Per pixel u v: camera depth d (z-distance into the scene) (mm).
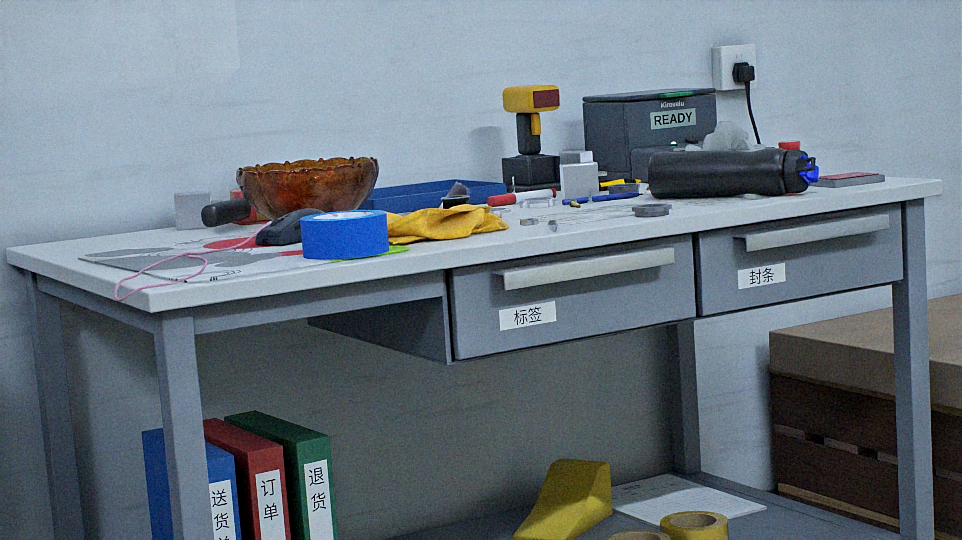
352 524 2863
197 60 2642
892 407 2987
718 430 3261
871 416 3042
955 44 3492
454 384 2942
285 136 2732
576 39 3006
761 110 3241
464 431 2962
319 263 2035
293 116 2736
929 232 3505
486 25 2907
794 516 2828
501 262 2164
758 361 3297
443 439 2941
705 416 3241
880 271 2509
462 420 2957
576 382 3076
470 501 2982
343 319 2430
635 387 3147
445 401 2936
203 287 1934
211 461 2224
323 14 2747
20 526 2566
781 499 2933
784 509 2872
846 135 3360
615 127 2857
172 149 2635
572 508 2824
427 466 2929
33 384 2556
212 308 1972
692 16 3134
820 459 3190
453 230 2204
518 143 2813
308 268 2013
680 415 3129
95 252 2352
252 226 2558
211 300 1941
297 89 2735
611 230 2224
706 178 2471
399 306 2257
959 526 2883
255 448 2268
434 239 2219
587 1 3010
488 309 2160
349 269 2029
